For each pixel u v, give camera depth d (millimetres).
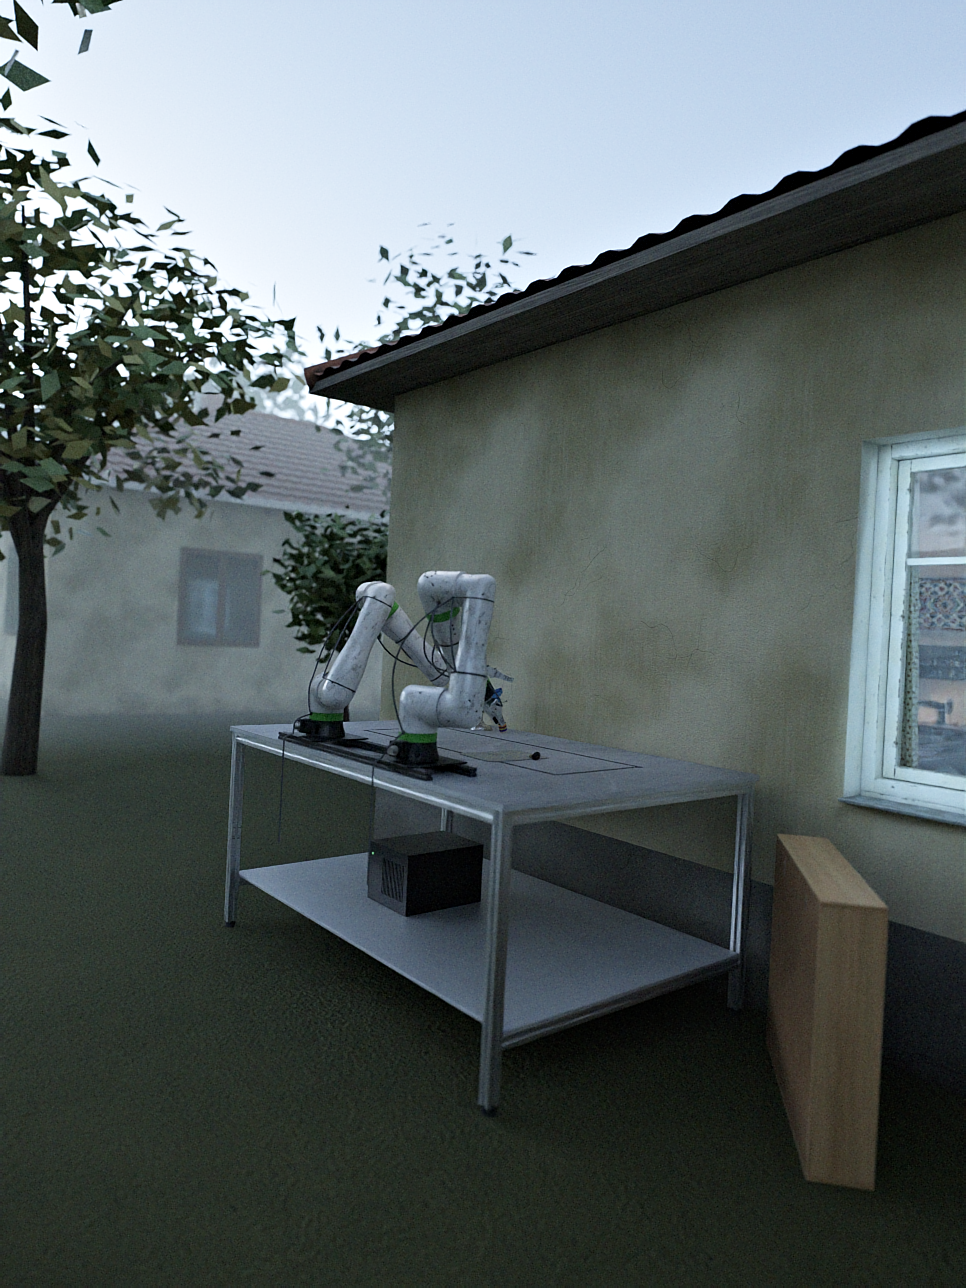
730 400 3529
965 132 2459
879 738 3139
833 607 3151
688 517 3675
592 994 2826
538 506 4417
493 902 2526
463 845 3690
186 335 6737
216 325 7939
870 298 3081
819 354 3228
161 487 8651
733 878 3443
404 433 5413
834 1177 2282
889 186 2719
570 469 4244
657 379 3833
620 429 3995
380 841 3688
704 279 3493
